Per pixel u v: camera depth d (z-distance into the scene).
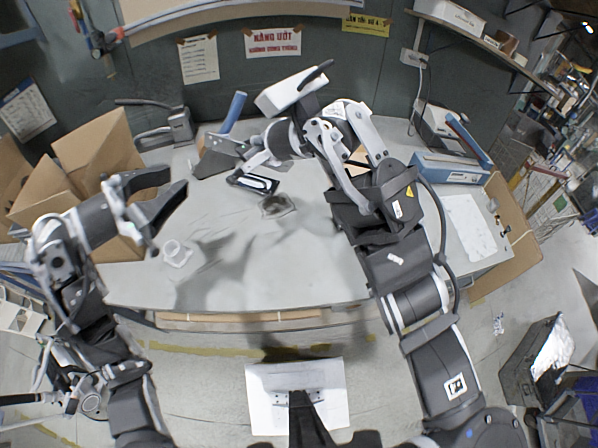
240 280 0.522
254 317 1.055
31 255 0.110
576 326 0.893
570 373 0.569
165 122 0.844
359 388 1.038
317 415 0.331
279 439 0.854
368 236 0.232
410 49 0.623
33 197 0.324
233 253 0.558
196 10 0.322
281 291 0.511
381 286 0.217
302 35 0.608
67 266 0.146
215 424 0.882
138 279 0.505
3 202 0.378
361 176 0.221
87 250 0.168
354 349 1.175
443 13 0.323
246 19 0.527
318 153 0.243
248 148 0.305
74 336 0.144
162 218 0.240
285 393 0.620
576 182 2.678
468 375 0.131
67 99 0.526
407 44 0.607
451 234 0.597
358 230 0.256
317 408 0.632
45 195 0.374
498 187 0.938
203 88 0.750
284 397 0.653
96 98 0.604
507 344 1.027
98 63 0.473
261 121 0.865
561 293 1.152
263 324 1.101
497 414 0.087
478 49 0.526
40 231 0.118
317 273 0.535
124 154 0.444
